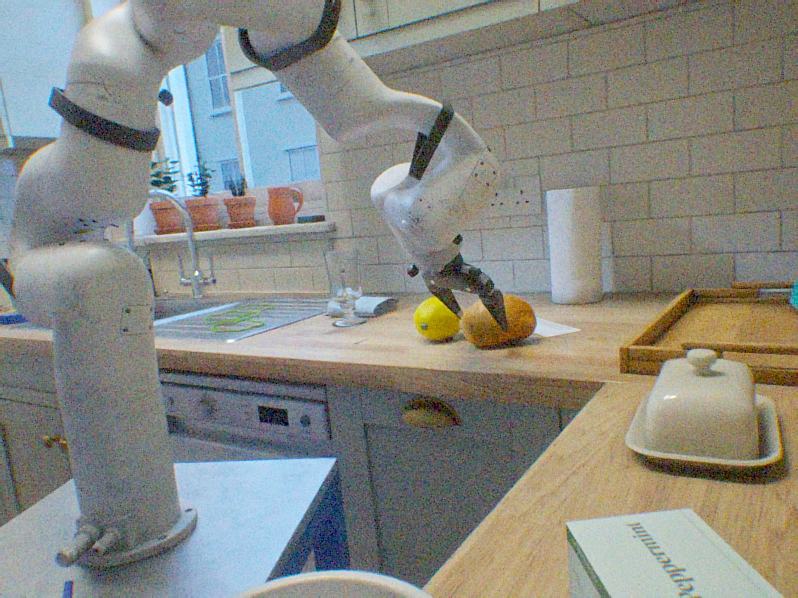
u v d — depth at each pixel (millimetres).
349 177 1625
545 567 386
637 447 508
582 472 508
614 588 247
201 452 1245
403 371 890
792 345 653
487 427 878
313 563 1129
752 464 463
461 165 719
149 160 630
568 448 557
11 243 650
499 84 1363
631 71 1217
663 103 1198
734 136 1145
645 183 1242
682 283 1240
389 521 1021
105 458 602
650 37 1188
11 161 2175
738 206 1163
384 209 773
